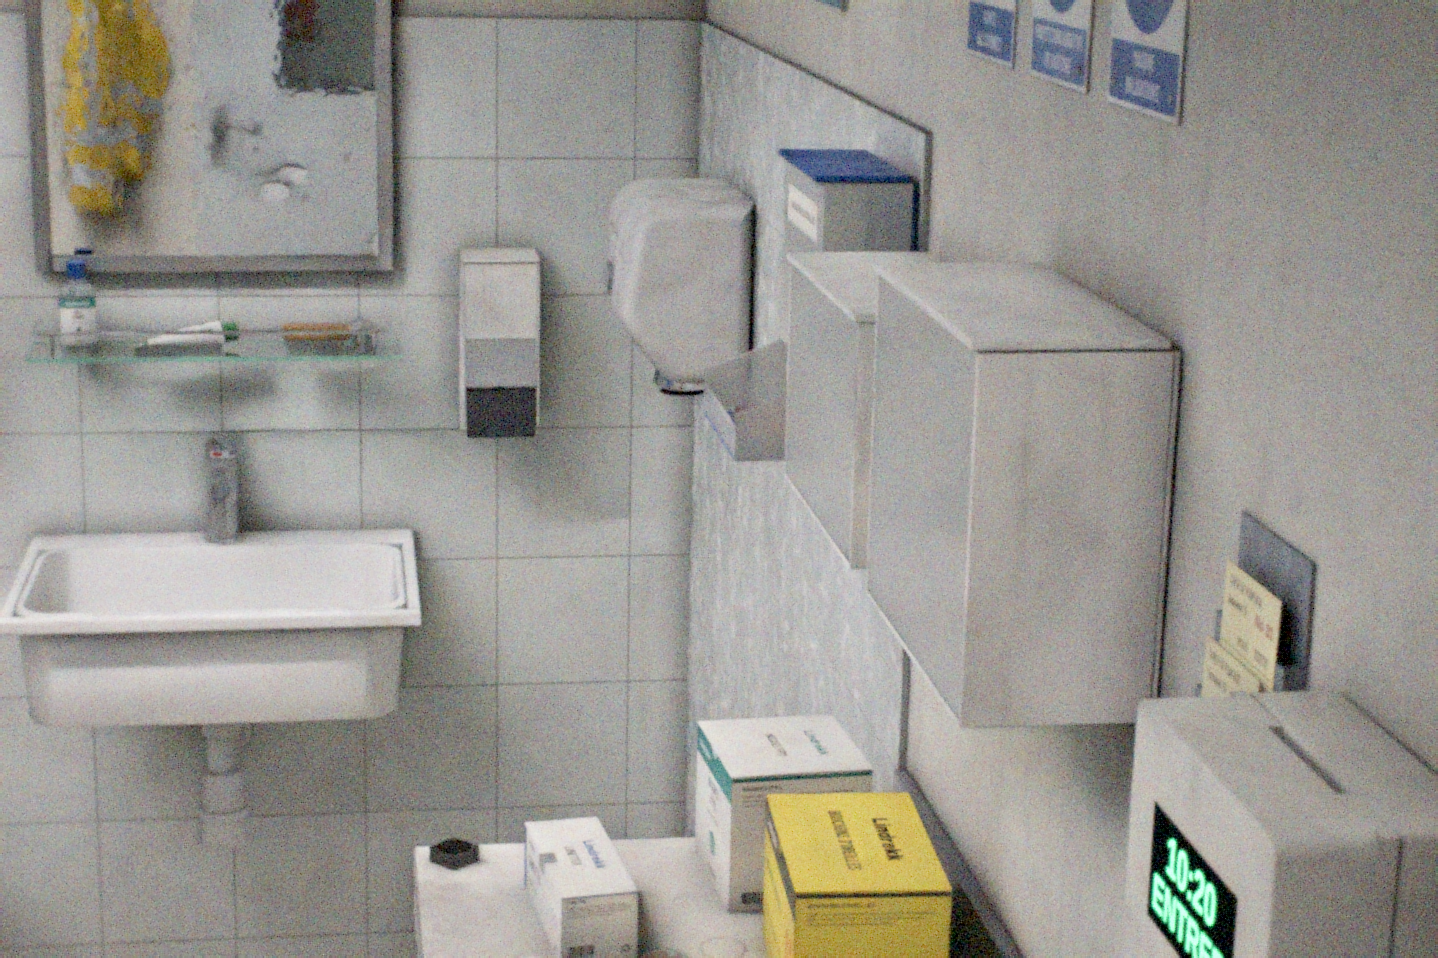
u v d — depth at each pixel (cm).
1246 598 140.8
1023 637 158.1
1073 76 176.9
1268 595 137.5
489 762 382.1
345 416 365.7
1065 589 157.7
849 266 210.4
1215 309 149.3
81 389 359.2
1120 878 169.6
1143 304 162.9
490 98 357.3
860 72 251.4
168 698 331.6
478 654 377.6
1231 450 147.0
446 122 357.3
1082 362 154.2
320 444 366.2
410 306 363.1
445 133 357.6
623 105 360.3
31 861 375.5
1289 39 137.0
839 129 258.5
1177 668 157.2
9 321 355.4
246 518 367.3
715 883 220.0
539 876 212.1
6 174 350.3
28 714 369.9
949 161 214.8
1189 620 154.8
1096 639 158.9
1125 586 158.3
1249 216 143.5
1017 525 156.2
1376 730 124.9
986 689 158.6
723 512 343.3
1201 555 152.4
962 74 209.8
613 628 379.6
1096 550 157.4
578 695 381.5
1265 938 111.8
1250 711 127.2
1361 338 127.8
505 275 353.7
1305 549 135.8
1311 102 134.0
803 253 216.7
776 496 300.2
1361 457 128.1
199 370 361.0
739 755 217.1
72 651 327.7
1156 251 160.1
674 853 227.7
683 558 378.5
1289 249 137.5
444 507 371.2
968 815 211.5
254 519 367.5
